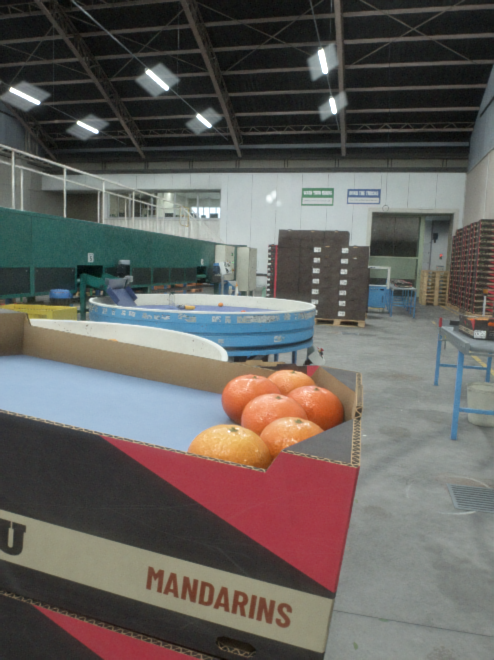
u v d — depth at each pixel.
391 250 29.821
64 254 4.656
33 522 0.376
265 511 0.334
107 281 4.866
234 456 0.349
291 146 23.684
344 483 0.321
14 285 4.022
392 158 22.810
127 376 0.663
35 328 0.692
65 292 4.195
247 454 0.353
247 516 0.338
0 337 0.671
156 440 0.465
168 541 0.353
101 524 0.363
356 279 11.201
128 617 0.368
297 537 0.332
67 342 0.683
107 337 2.945
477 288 13.935
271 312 4.032
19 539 0.381
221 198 24.763
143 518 0.355
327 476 0.322
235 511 0.339
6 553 0.385
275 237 24.389
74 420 0.485
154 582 0.359
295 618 0.339
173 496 0.348
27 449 0.369
